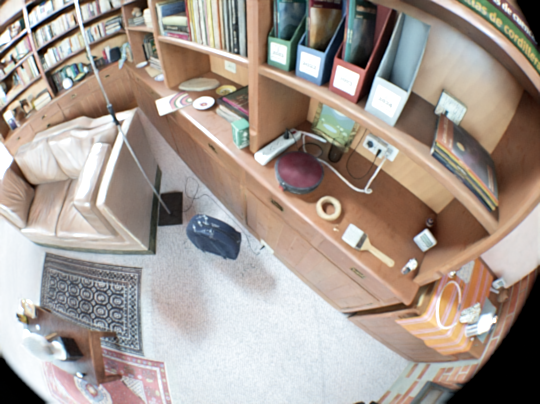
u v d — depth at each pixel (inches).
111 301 39.88
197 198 64.96
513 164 6.61
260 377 28.54
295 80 20.91
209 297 44.35
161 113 45.00
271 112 31.89
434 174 12.57
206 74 58.93
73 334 21.55
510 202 5.84
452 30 11.27
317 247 30.95
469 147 11.51
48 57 53.15
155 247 52.85
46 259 43.48
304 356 31.93
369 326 30.26
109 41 82.90
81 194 29.47
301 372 28.60
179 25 33.57
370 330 30.81
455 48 12.35
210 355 33.08
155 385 23.87
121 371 24.50
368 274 23.12
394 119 15.10
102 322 34.49
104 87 83.98
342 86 17.93
